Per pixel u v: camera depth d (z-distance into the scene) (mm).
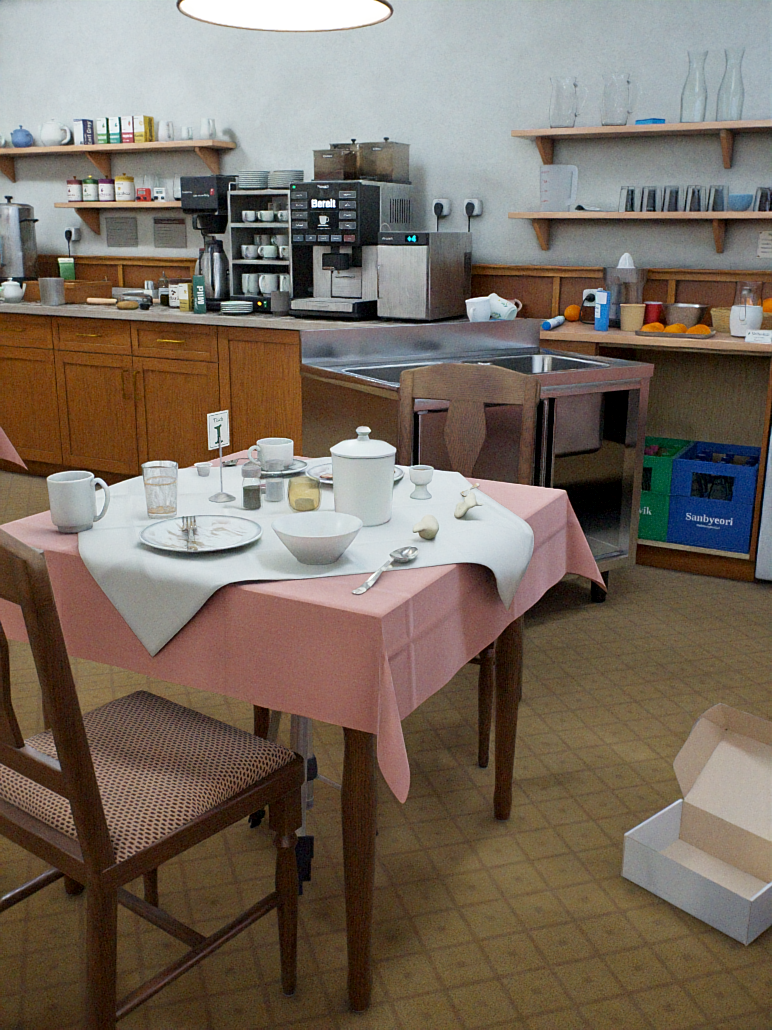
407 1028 1669
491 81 4321
